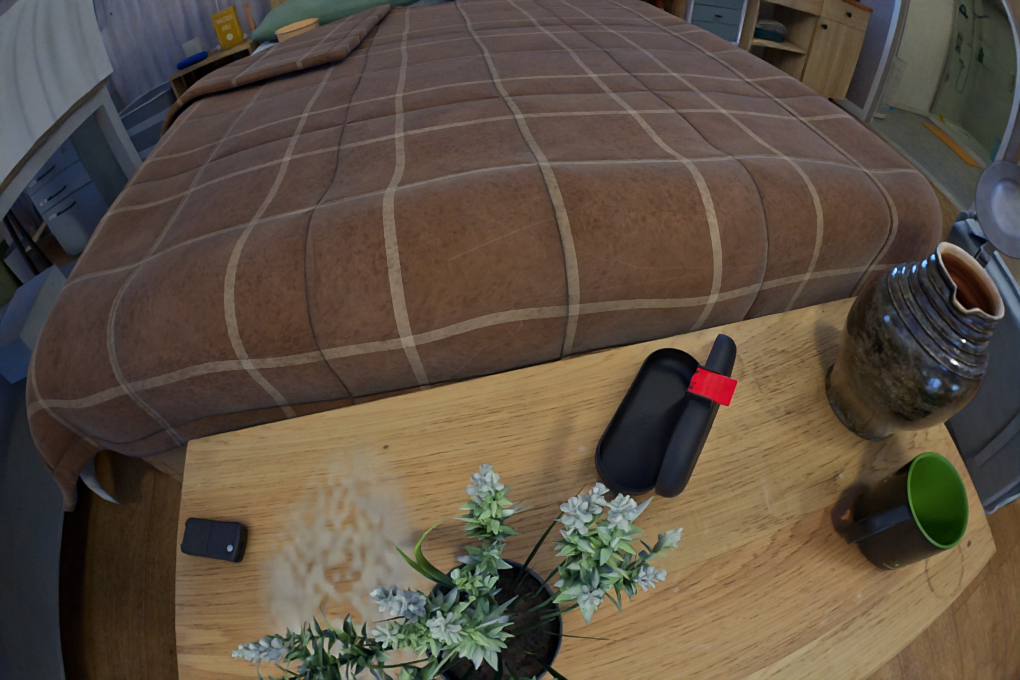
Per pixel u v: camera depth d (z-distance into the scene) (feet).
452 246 1.264
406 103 1.949
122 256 1.375
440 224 1.272
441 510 1.214
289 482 1.266
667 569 1.090
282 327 1.219
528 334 1.439
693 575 1.074
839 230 1.449
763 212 1.379
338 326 1.253
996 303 0.756
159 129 4.358
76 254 4.893
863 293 1.114
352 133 1.784
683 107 1.862
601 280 1.349
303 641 0.548
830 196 1.425
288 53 2.606
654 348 1.514
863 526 0.919
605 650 0.980
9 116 1.021
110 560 2.365
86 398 1.150
